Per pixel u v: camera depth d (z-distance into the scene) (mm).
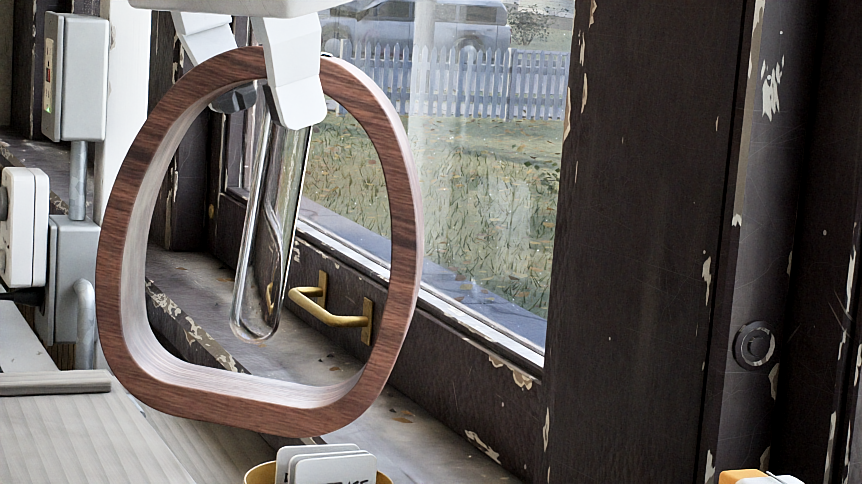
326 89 610
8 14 2698
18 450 1144
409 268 616
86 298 1435
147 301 1537
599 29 842
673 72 774
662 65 783
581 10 868
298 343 1349
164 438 1260
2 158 2419
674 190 773
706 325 753
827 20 731
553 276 898
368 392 623
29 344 1754
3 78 2714
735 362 747
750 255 739
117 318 625
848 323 720
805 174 746
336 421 625
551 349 901
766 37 720
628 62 814
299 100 595
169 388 627
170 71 1699
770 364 755
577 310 864
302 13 537
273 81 588
